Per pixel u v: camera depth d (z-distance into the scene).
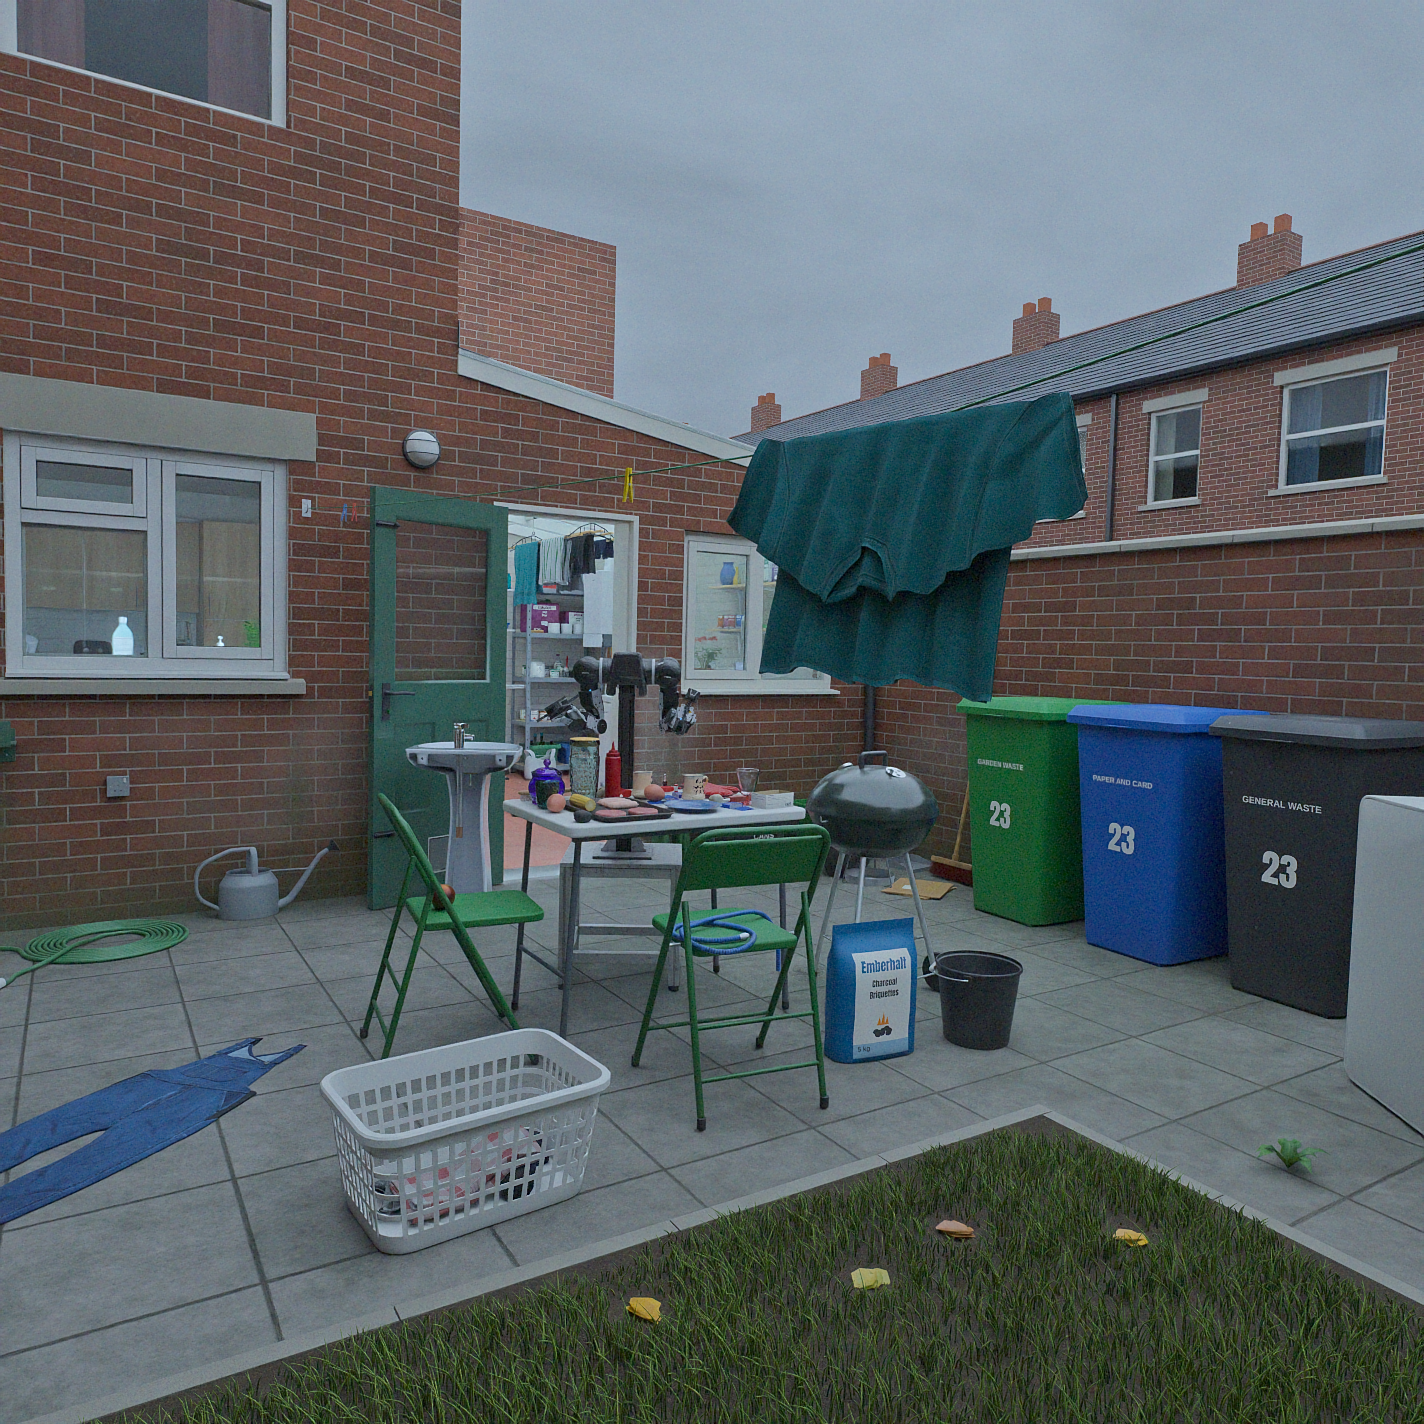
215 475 4.666
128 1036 3.223
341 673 4.967
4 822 4.289
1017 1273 2.092
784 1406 1.650
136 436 4.446
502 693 5.310
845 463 1.582
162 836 4.602
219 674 4.644
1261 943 3.839
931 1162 2.540
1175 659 4.874
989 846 4.972
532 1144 2.378
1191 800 4.148
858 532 1.557
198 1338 1.845
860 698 6.693
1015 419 1.330
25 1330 1.855
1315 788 3.628
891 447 1.507
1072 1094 2.968
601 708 3.927
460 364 5.168
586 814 3.147
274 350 4.725
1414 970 2.793
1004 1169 2.514
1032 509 1.288
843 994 3.135
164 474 4.559
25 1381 1.729
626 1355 1.805
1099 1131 2.740
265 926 4.489
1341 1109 2.912
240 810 4.766
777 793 3.634
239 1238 2.155
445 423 5.160
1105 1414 1.708
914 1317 1.945
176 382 4.524
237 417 4.650
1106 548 5.160
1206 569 4.737
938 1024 3.503
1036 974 4.081
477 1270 2.066
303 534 4.839
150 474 4.541
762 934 2.935
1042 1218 2.299
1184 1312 1.924
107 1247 2.112
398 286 4.999
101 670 4.476
